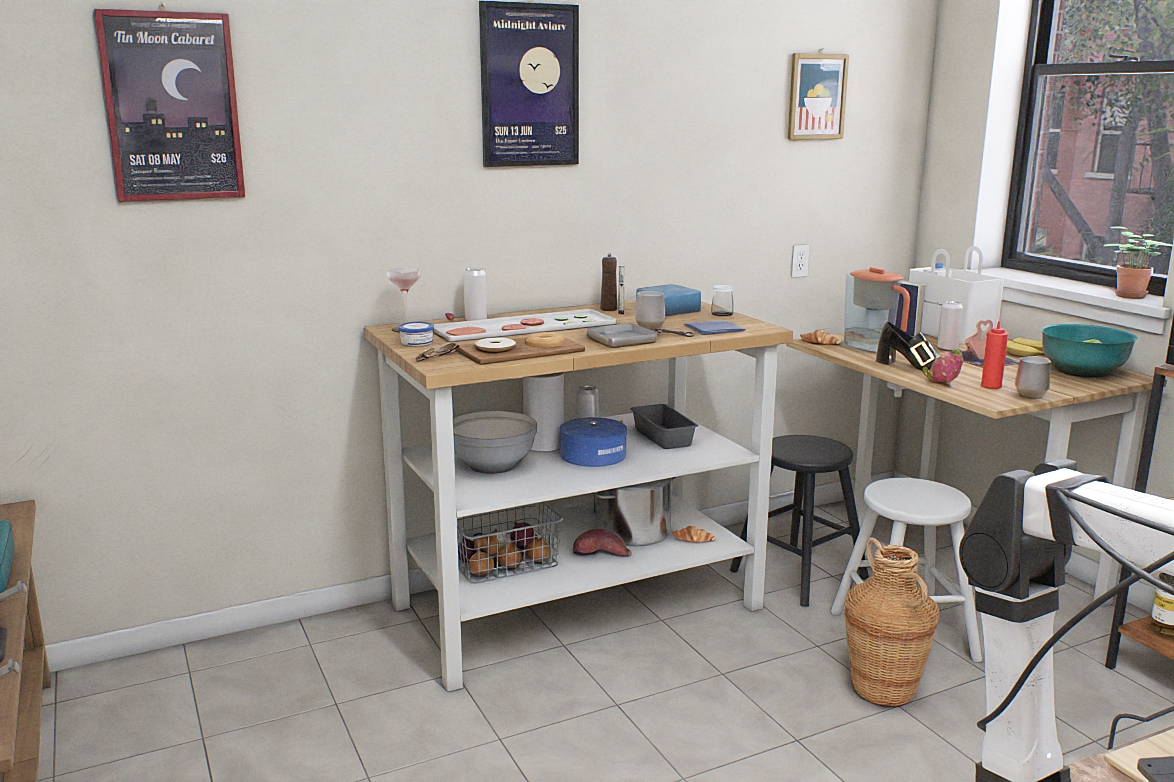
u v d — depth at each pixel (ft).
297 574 9.976
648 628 9.903
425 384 7.908
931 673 9.139
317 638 9.706
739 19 10.619
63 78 8.018
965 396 9.073
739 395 11.899
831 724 8.391
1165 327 9.726
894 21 11.528
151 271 8.670
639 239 10.753
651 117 10.448
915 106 11.982
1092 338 10.123
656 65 10.322
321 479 9.837
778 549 11.643
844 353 10.593
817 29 11.088
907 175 12.198
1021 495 3.067
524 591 9.121
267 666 9.228
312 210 9.147
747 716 8.497
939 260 12.221
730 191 11.116
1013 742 3.269
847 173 11.780
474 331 9.244
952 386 9.386
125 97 8.228
